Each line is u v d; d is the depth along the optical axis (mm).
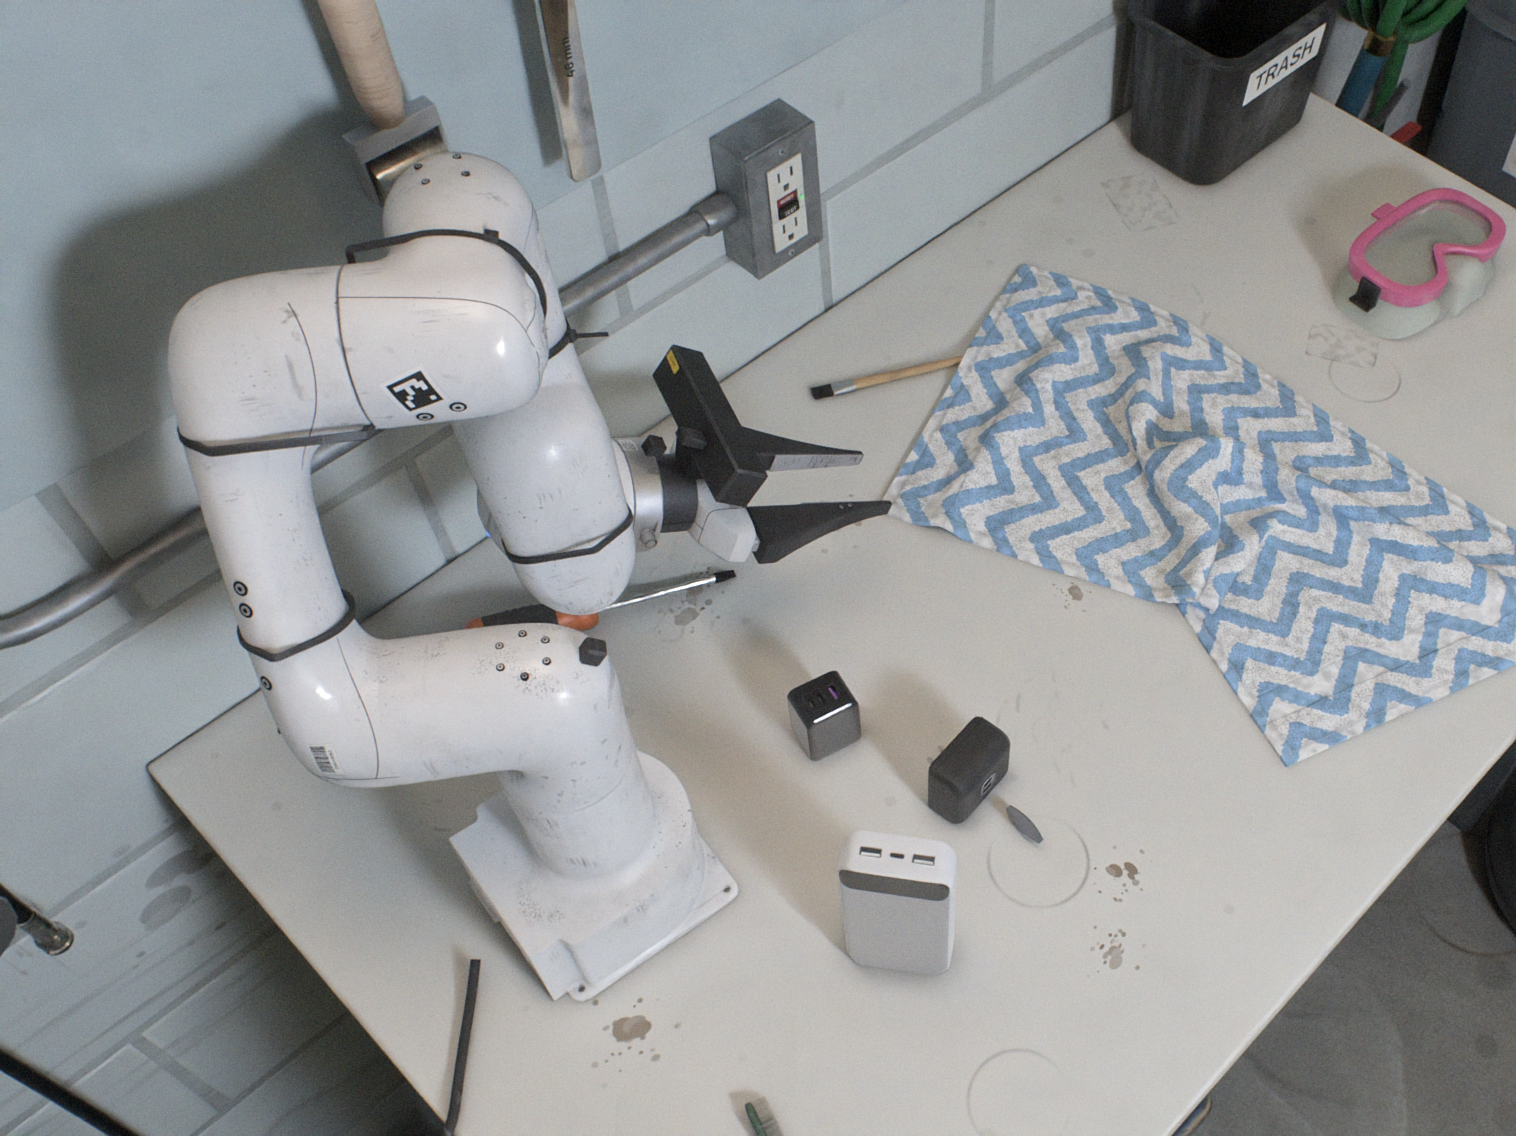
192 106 782
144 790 1075
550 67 889
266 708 1087
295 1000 1380
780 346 1314
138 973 1193
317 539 760
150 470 917
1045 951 1008
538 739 793
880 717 1105
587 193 1048
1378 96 1951
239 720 1080
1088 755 1095
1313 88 1825
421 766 788
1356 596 1181
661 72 1009
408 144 852
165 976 1220
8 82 709
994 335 1326
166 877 1150
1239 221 1433
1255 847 1059
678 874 957
